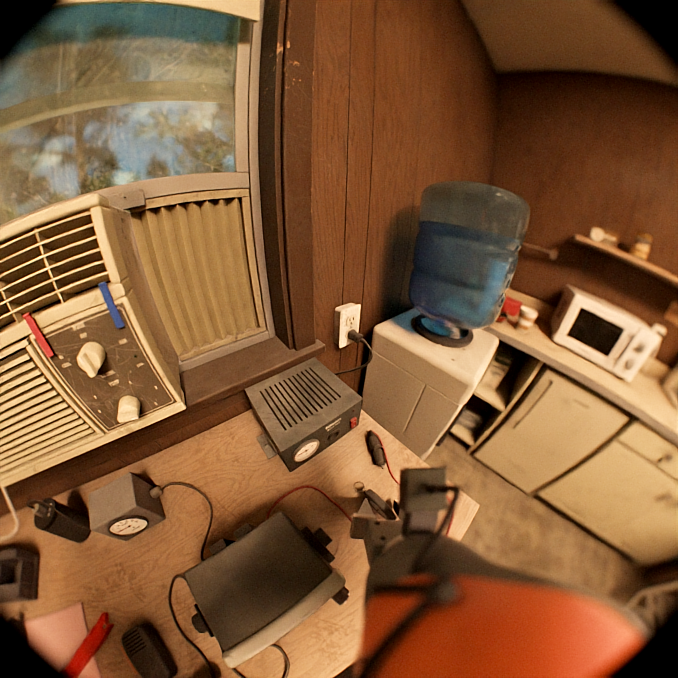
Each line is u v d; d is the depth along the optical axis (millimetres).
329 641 99
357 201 391
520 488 810
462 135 509
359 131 302
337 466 343
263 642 67
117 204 174
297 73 170
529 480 731
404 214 507
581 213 533
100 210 107
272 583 126
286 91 183
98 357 143
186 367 380
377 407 694
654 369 355
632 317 390
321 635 106
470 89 406
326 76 201
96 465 207
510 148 662
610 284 521
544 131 473
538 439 681
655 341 264
